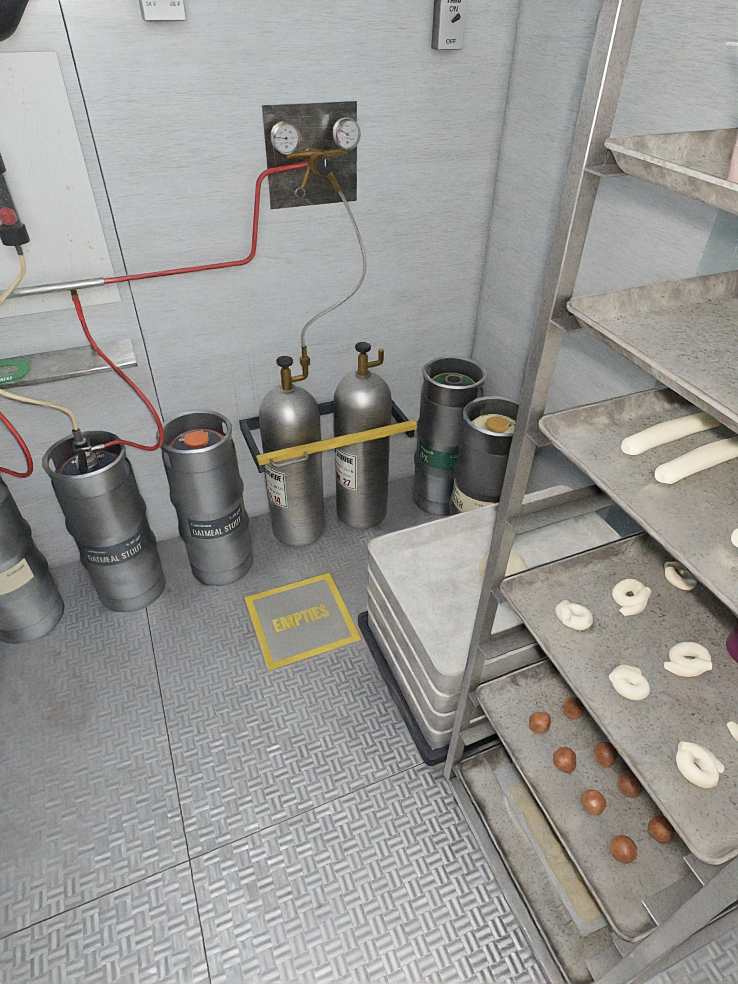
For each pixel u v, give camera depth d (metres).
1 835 1.513
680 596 1.020
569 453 0.739
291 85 1.554
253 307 1.876
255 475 2.279
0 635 1.912
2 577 1.755
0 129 1.382
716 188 0.489
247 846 1.504
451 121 1.764
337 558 2.238
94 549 1.834
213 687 1.832
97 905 1.405
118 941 1.354
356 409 2.000
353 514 2.306
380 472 2.200
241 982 1.304
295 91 1.566
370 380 2.009
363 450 2.103
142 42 1.389
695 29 1.209
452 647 1.487
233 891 1.431
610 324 0.701
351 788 1.615
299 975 1.315
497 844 1.296
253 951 1.345
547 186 1.711
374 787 1.618
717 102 1.203
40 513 2.026
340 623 2.017
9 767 1.641
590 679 0.898
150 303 1.749
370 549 1.620
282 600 2.086
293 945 1.354
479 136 1.823
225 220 1.691
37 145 1.425
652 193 1.394
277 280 1.853
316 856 1.490
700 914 0.718
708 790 0.779
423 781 1.632
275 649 1.937
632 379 1.589
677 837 1.036
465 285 2.126
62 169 1.472
